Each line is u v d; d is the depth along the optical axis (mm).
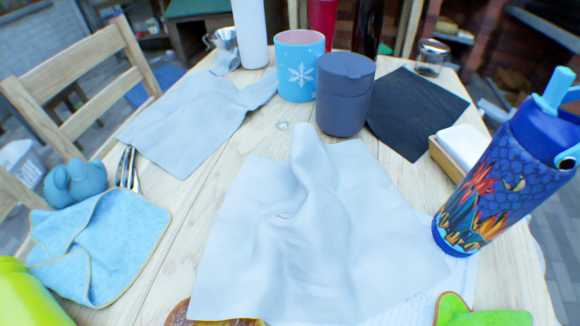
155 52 2801
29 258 250
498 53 1782
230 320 199
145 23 2651
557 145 112
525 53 1668
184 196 326
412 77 532
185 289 240
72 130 466
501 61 1826
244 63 563
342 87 310
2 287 162
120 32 545
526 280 211
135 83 634
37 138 1530
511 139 144
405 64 568
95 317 210
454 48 2034
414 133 393
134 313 218
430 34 1706
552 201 1029
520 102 1524
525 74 1807
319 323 214
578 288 703
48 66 384
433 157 346
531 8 1254
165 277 248
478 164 188
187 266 258
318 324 213
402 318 209
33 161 1250
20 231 1045
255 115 443
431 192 311
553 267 791
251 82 531
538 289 201
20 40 2044
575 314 639
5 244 980
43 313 160
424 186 319
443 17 1782
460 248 226
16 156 1295
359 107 337
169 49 2804
